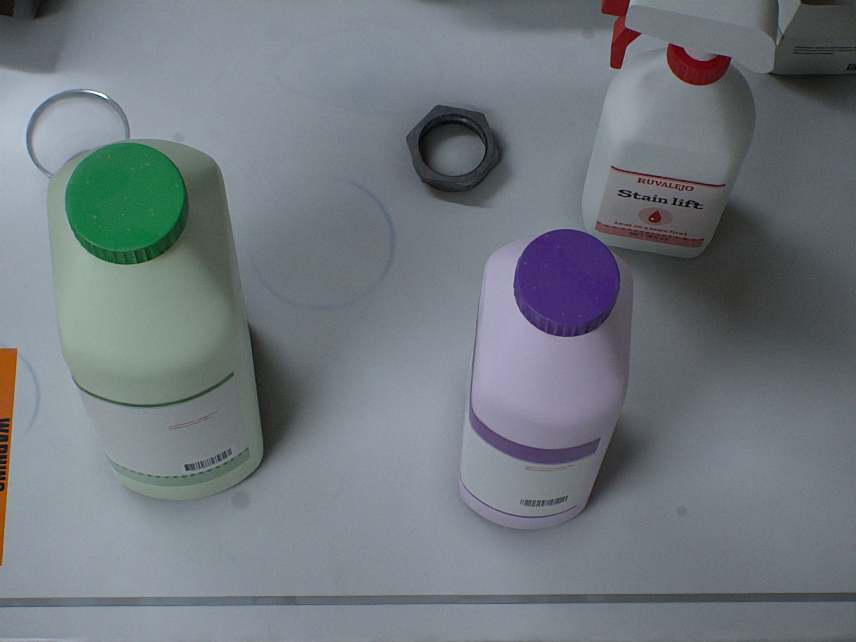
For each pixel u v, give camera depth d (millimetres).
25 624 1034
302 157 1144
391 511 1065
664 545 1063
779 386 1101
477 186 1141
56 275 870
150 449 970
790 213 1142
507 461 952
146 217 829
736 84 989
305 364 1095
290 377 1092
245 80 1162
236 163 1141
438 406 1089
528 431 901
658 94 979
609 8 920
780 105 1168
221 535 1056
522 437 912
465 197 1138
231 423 970
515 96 1164
